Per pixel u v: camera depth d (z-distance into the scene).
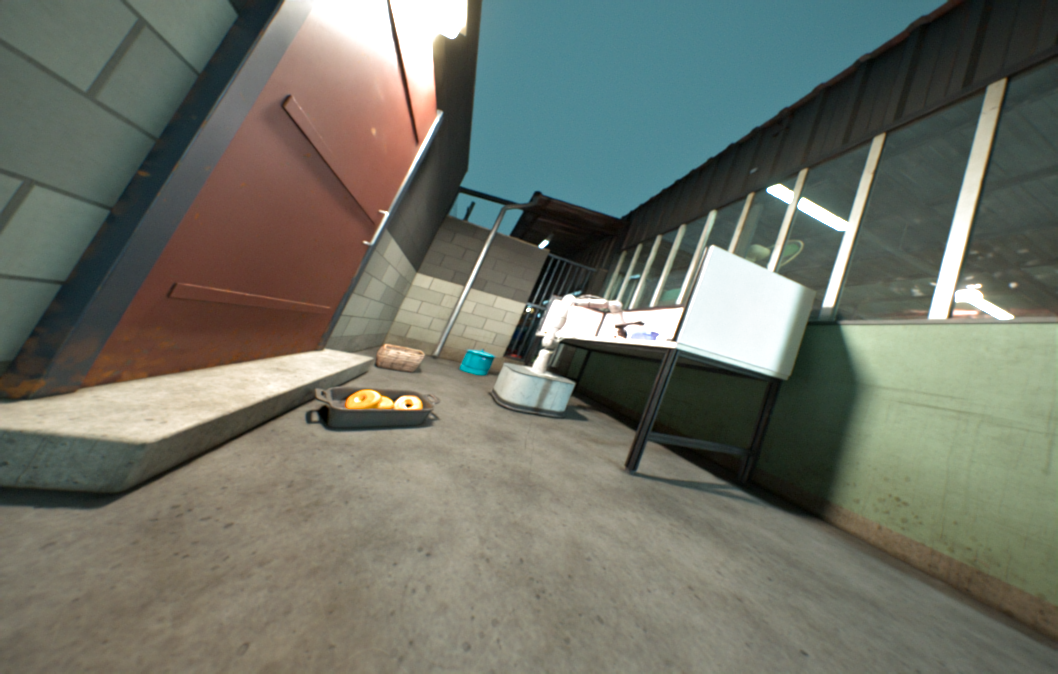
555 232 4.241
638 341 1.219
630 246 3.346
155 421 0.468
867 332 1.096
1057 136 1.765
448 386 1.689
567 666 0.326
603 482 0.857
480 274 3.109
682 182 2.909
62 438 0.389
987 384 0.813
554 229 4.138
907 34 1.479
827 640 0.457
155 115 0.469
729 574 0.565
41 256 0.418
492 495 0.641
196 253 0.604
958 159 2.051
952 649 0.506
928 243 2.980
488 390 1.867
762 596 0.524
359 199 1.127
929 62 1.343
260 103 0.592
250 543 0.383
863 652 0.451
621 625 0.395
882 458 0.930
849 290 4.490
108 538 0.344
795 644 0.434
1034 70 1.029
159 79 0.454
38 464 0.382
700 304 1.040
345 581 0.362
